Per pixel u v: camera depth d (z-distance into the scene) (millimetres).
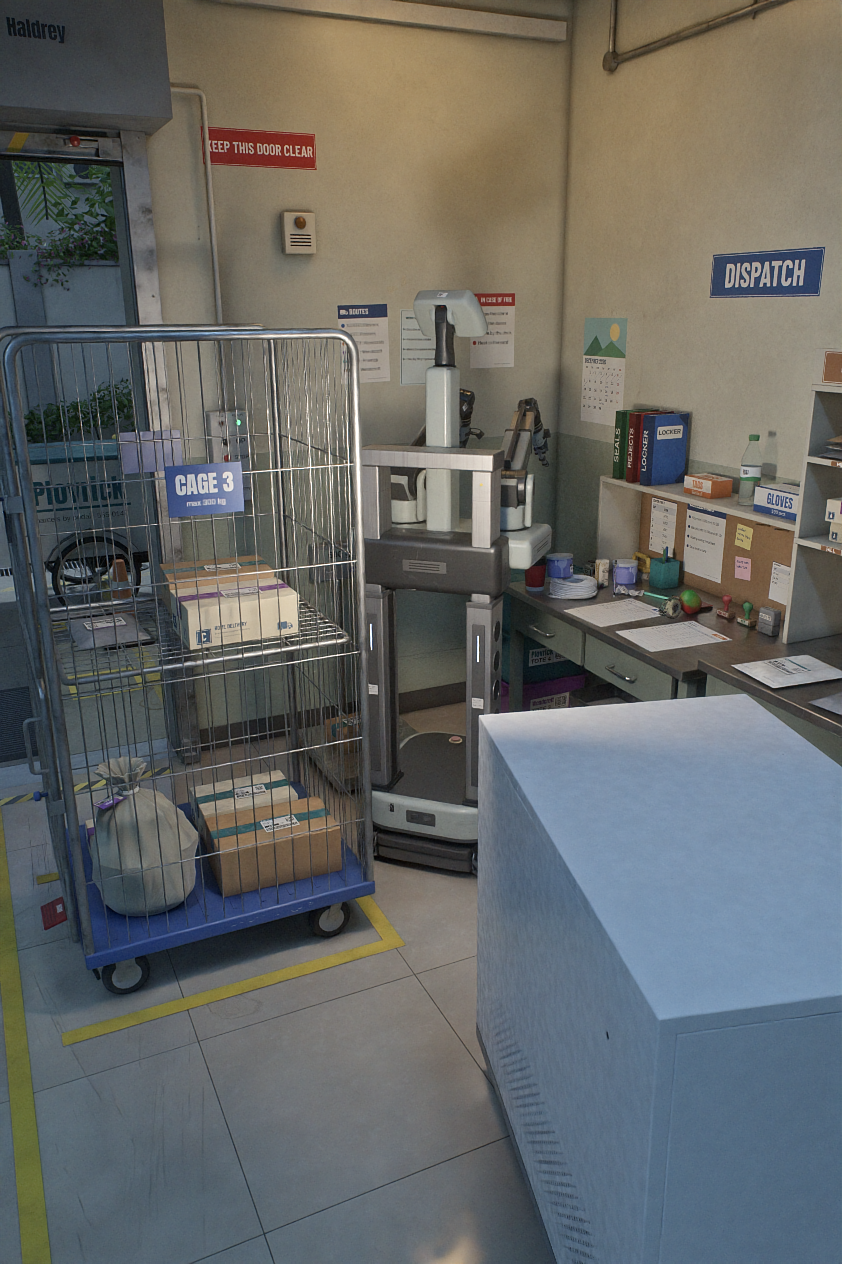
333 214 3759
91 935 2535
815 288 3030
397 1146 2202
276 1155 2182
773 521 3020
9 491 2182
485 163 3955
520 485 3029
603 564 3667
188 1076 2405
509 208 4050
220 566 2921
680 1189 1323
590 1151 1545
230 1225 2021
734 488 3469
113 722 4440
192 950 2870
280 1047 2495
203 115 3443
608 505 3851
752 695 2623
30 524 2191
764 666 2658
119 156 3347
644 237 3722
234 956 2842
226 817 2933
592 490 4261
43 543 5732
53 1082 2393
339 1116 2283
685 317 3577
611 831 1660
